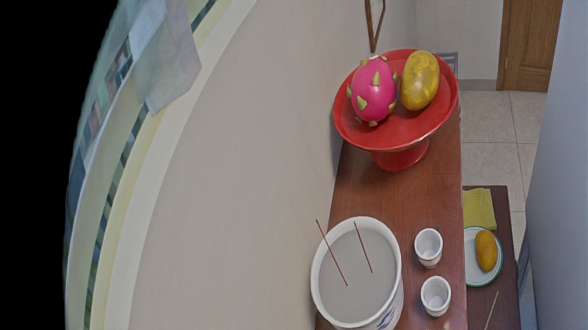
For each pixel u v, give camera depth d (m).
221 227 0.274
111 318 0.121
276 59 0.363
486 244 1.109
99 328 0.114
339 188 0.652
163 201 0.174
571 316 0.816
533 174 1.163
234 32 0.249
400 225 0.621
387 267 0.484
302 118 0.479
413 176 0.664
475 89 2.769
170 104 0.213
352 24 0.705
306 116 0.495
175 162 0.186
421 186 0.655
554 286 0.959
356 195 0.646
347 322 0.451
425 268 0.590
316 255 0.473
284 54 0.385
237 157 0.298
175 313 0.193
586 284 0.716
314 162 0.546
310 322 0.528
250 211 0.337
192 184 0.217
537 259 1.149
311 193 0.538
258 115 0.337
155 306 0.163
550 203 0.976
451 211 0.635
